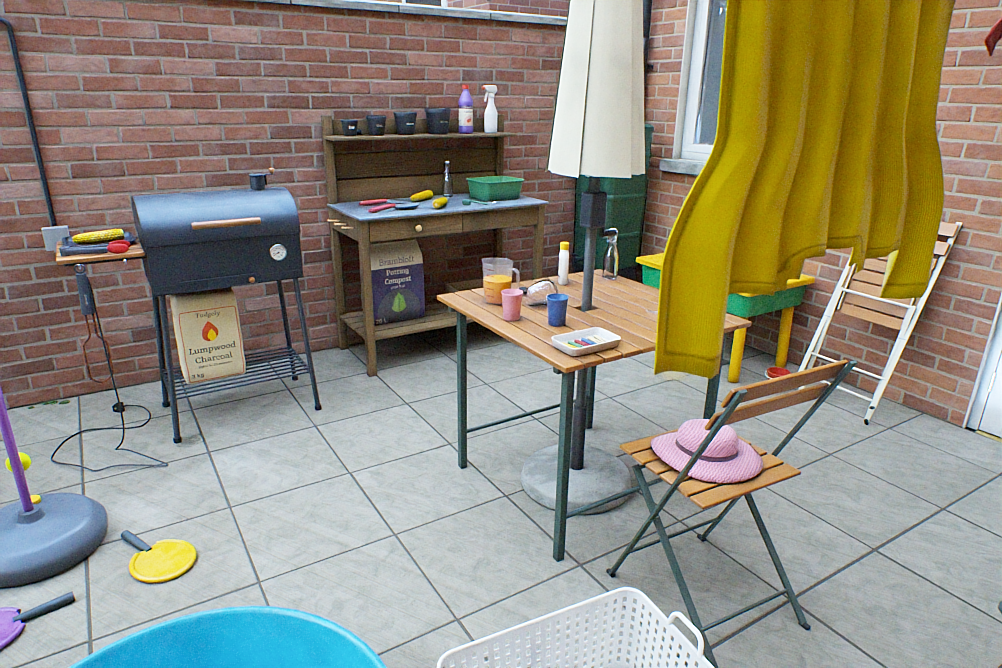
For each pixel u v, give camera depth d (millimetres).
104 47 2899
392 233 3342
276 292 3633
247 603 1971
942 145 2942
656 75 4288
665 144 4327
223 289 2943
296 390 3363
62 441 2849
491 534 2291
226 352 2971
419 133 3759
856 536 2310
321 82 3423
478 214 3578
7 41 2723
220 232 2690
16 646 1807
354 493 2513
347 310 3893
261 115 3320
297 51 3318
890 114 821
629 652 1817
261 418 3072
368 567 2125
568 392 1944
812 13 708
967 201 2898
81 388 3263
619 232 4306
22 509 2142
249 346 3645
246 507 2420
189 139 3182
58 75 2844
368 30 3472
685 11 4006
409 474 2644
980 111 2797
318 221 3638
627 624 1721
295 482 2577
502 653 1569
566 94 2021
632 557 2190
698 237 701
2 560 1994
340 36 3406
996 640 1874
